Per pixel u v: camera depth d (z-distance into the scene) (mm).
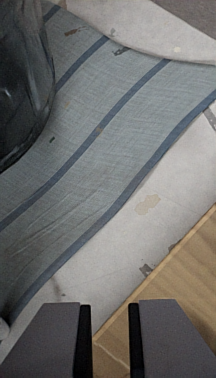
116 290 566
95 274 574
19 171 621
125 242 582
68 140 627
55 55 666
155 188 598
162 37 660
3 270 584
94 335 532
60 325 160
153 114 626
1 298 574
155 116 625
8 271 583
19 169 622
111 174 606
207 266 542
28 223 599
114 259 577
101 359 524
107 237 585
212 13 1665
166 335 154
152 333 155
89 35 670
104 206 595
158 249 575
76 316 165
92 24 677
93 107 638
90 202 598
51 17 685
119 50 658
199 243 551
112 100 638
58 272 578
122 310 537
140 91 638
